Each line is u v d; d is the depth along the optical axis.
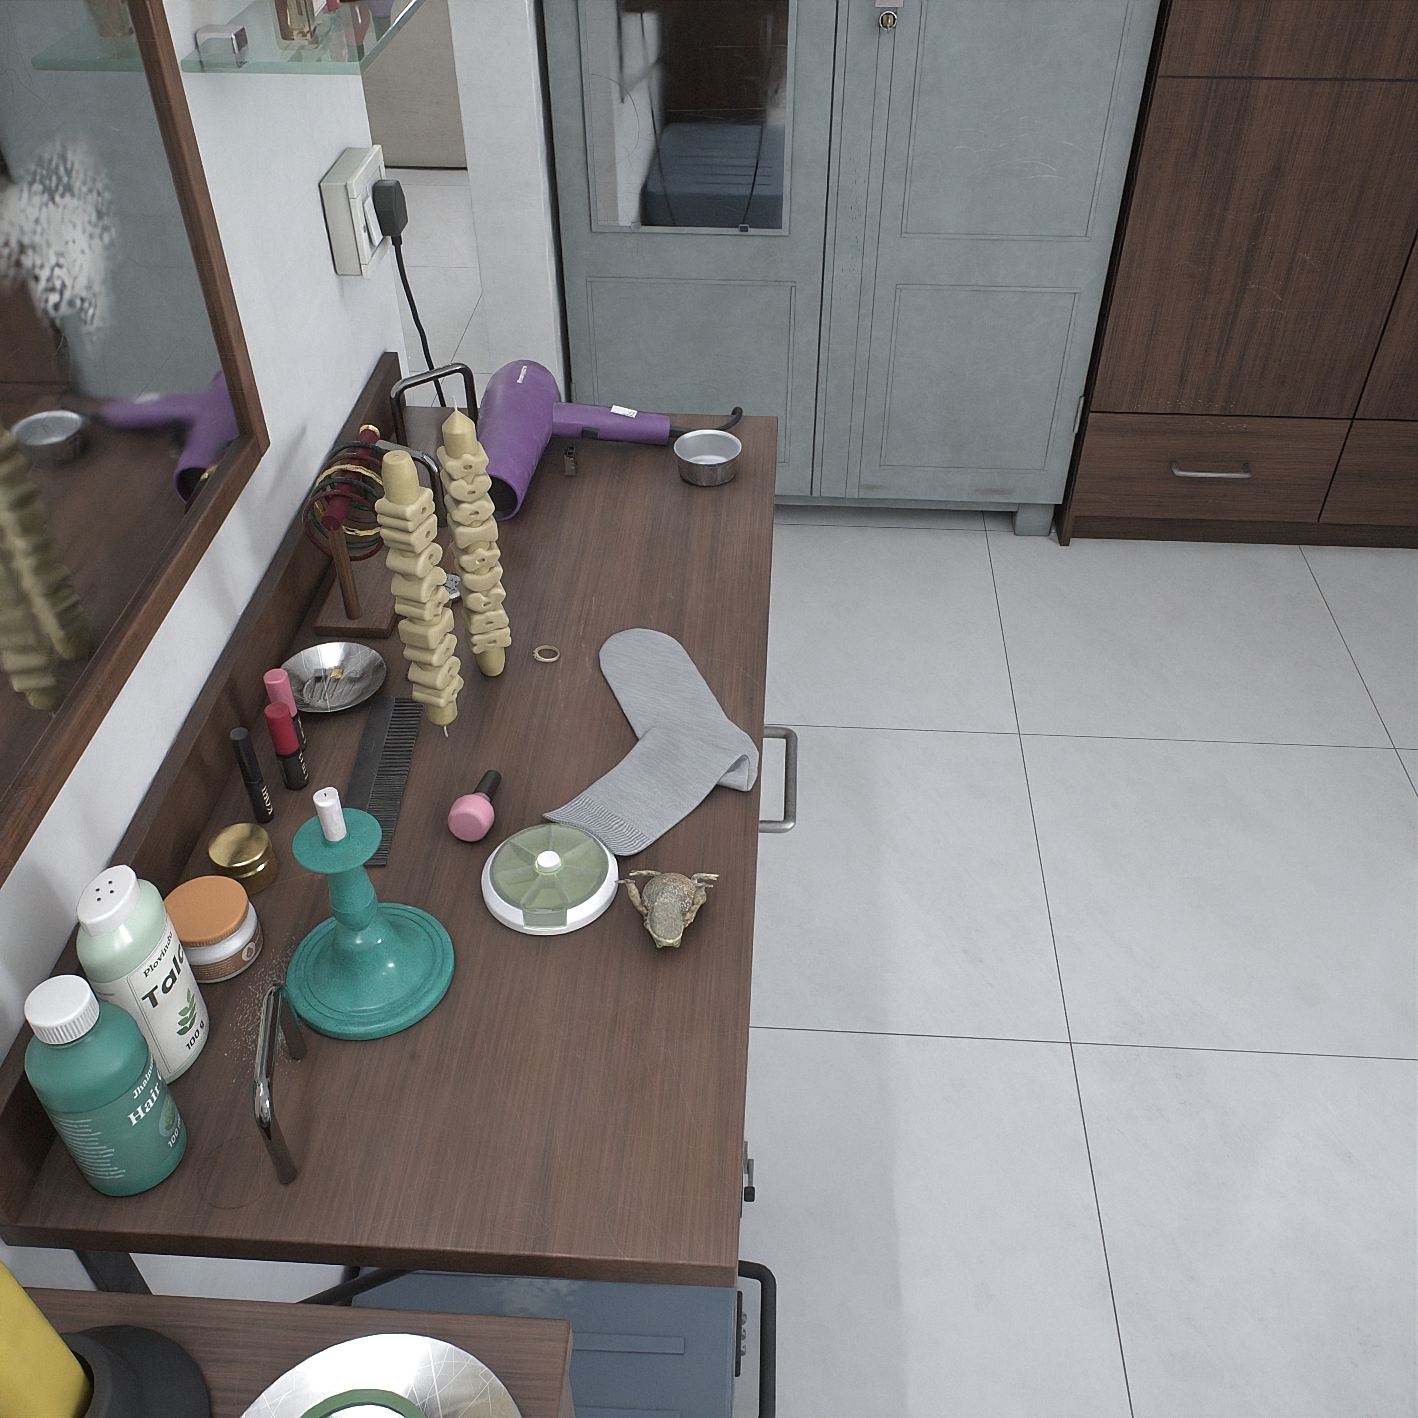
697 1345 1.271
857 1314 1.485
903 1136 1.650
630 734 1.011
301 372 1.135
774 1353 1.404
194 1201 0.727
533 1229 0.715
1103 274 2.259
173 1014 0.761
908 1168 1.618
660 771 0.969
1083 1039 1.756
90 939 0.704
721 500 1.256
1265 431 2.407
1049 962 1.851
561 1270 0.713
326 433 1.203
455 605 1.134
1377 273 2.210
